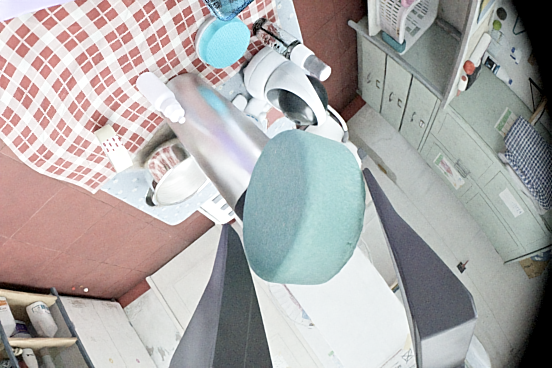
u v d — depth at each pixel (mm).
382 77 2139
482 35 1100
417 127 2117
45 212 1960
